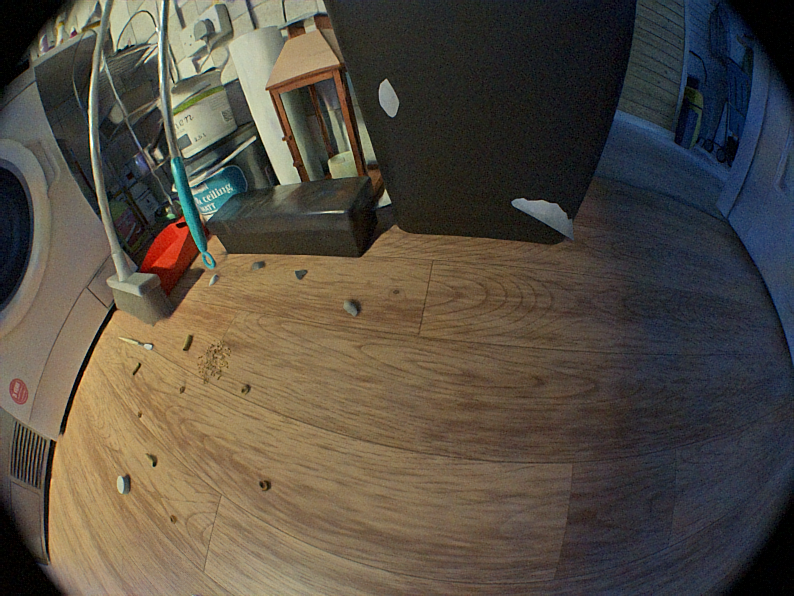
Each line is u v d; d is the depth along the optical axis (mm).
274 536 156
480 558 132
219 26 240
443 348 262
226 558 132
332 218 310
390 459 201
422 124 233
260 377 268
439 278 322
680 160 590
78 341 298
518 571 115
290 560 140
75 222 264
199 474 193
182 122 310
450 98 202
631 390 189
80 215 275
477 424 209
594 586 77
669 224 331
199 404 251
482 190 287
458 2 115
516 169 250
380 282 331
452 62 169
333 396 246
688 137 673
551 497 152
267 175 499
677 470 114
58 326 235
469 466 187
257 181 473
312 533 160
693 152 743
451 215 331
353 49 172
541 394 214
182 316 355
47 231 171
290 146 384
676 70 428
